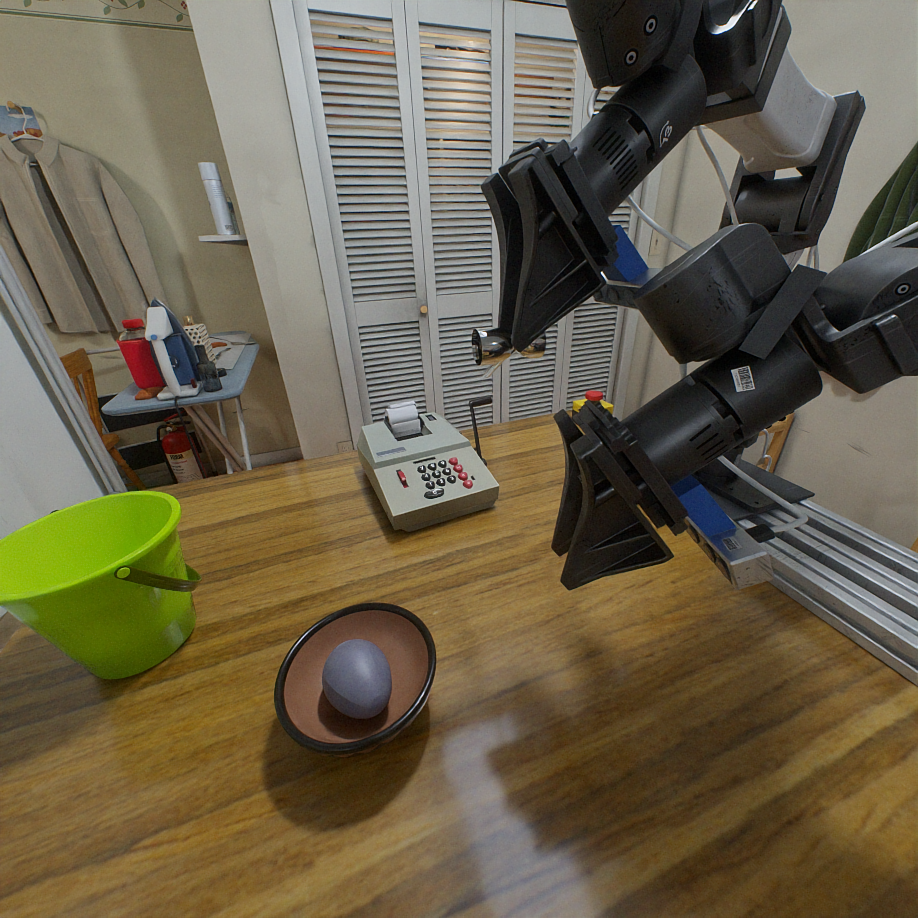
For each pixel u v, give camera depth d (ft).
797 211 1.406
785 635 1.481
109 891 0.954
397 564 1.897
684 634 1.502
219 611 1.690
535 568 1.837
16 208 5.666
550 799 1.076
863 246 4.458
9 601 1.100
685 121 0.910
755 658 1.407
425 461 2.315
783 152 1.306
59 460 2.222
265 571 1.892
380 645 1.395
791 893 0.906
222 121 4.358
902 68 3.985
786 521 1.864
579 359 7.360
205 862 0.992
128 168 6.055
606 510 0.897
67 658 1.520
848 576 1.600
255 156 4.572
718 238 0.740
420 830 1.030
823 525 1.836
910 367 0.655
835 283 0.781
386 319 5.898
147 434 7.681
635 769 1.128
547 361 7.186
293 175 4.761
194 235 6.652
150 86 5.774
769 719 1.229
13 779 1.170
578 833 1.012
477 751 1.185
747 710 1.255
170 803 1.103
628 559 0.936
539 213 0.914
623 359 7.538
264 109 4.430
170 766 1.183
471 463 2.312
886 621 1.364
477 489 2.160
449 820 1.045
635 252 1.057
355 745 1.022
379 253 5.501
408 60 4.741
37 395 2.130
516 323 1.025
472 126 5.252
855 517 5.098
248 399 8.025
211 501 2.450
